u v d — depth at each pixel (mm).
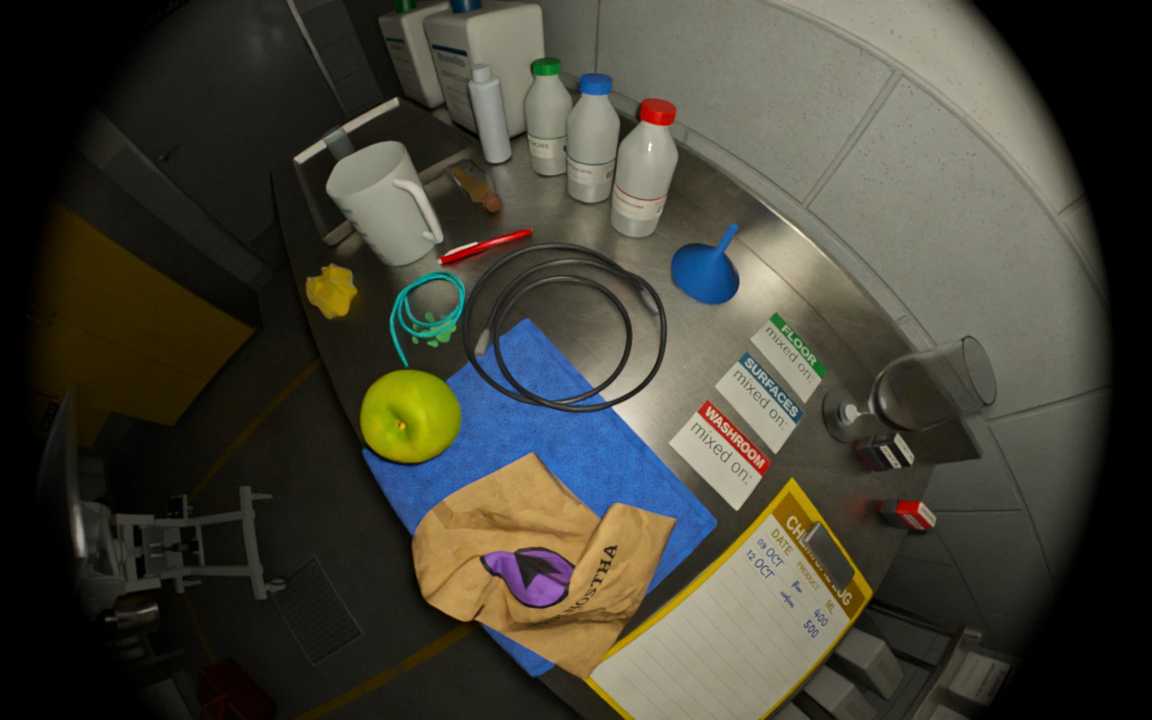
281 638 827
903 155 166
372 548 1027
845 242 281
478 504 265
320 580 957
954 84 86
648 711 205
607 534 224
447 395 262
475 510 266
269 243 1372
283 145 1051
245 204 1100
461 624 934
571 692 219
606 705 212
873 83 144
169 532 760
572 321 359
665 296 370
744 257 394
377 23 679
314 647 835
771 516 275
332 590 946
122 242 492
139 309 667
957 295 187
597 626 242
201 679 511
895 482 278
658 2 227
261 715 572
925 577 371
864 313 297
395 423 237
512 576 220
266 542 994
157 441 1124
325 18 706
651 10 241
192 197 830
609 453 303
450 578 220
